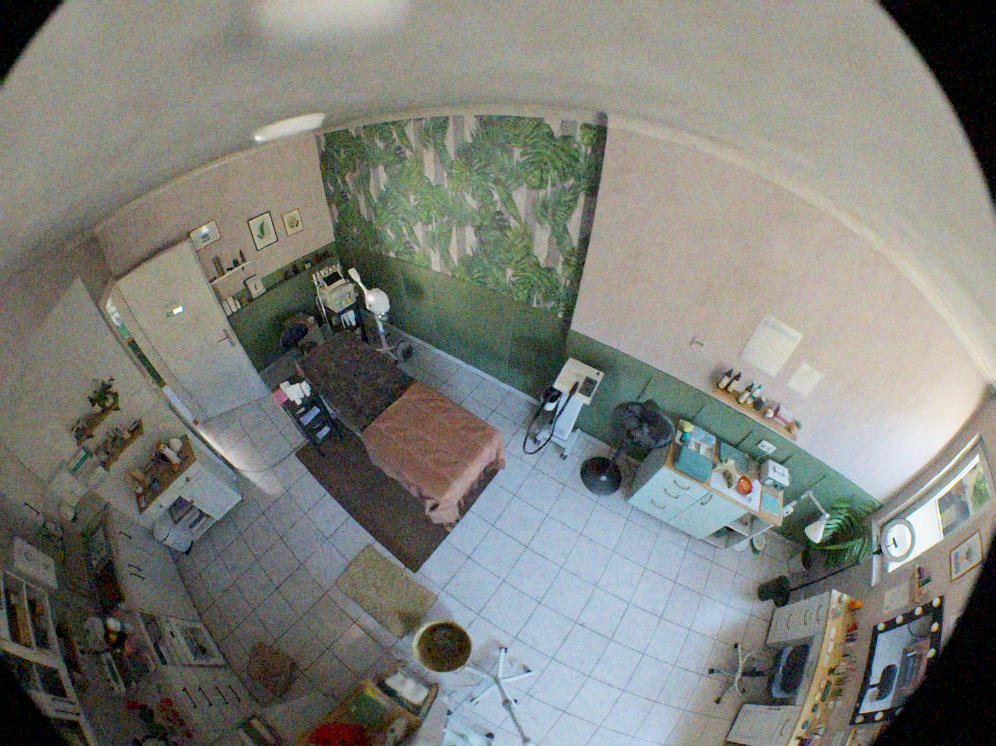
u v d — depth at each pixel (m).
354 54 0.254
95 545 0.897
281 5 0.067
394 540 2.187
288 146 2.503
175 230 1.937
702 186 1.130
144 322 1.890
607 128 1.304
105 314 1.080
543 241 2.059
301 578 1.884
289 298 3.424
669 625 1.537
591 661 1.454
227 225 2.416
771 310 1.203
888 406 0.703
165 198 1.687
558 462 2.692
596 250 1.775
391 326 4.078
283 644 1.458
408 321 3.750
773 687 0.536
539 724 1.130
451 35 0.225
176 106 0.178
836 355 0.966
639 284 1.721
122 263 1.559
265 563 1.920
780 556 1.652
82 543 0.847
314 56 0.221
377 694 0.844
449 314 3.203
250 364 2.902
